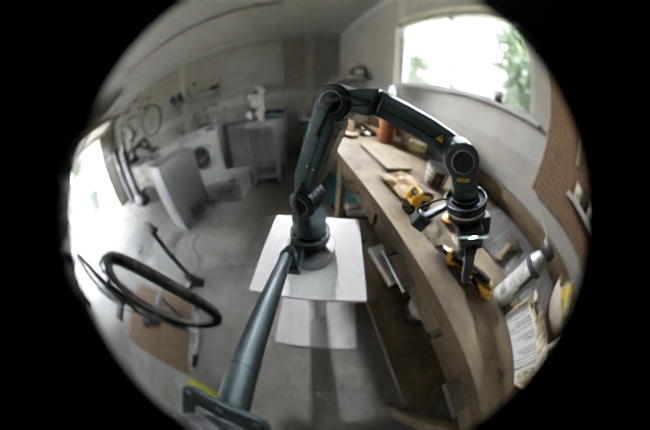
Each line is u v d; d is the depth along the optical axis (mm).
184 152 1173
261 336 114
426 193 364
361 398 500
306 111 1303
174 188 1156
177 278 991
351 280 441
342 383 596
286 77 2099
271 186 2204
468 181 153
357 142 908
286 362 691
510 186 411
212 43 1068
